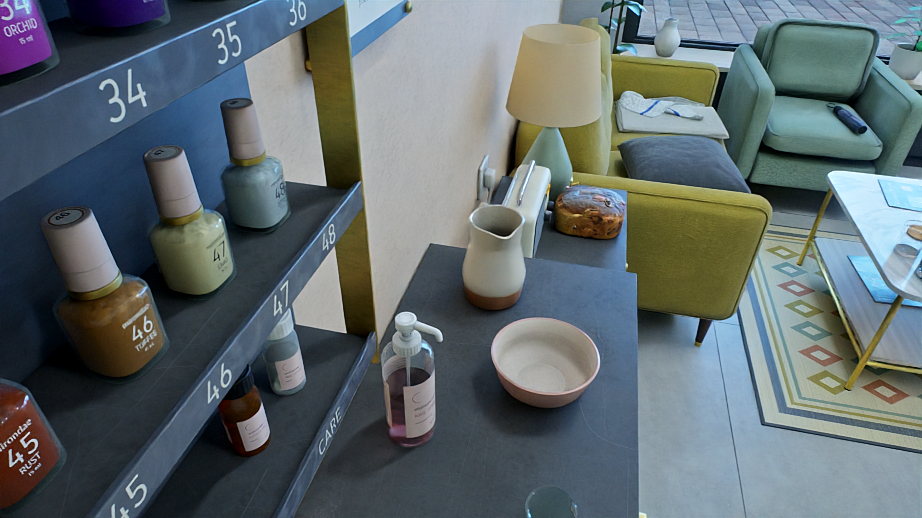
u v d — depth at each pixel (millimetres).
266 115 445
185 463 374
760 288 2302
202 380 245
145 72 188
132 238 305
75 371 257
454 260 967
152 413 239
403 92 757
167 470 230
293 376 414
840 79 2718
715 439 1722
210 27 216
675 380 1909
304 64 491
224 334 278
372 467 648
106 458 222
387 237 782
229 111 311
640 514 699
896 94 2491
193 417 242
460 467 650
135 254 309
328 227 348
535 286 914
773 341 2058
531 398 679
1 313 239
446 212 1115
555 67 1299
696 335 2023
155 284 307
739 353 2014
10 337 245
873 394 1865
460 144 1149
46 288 259
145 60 187
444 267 951
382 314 811
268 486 362
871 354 1782
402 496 620
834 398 1849
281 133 471
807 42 2688
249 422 362
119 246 297
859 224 1907
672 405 1824
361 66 610
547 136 1472
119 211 294
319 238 337
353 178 389
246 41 239
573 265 961
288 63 465
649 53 3281
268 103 445
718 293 1839
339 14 328
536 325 771
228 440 389
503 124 1685
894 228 1891
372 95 653
